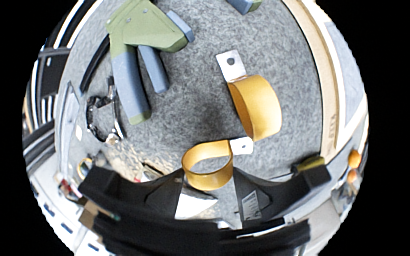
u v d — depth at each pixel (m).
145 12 0.070
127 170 0.211
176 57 0.116
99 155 0.196
